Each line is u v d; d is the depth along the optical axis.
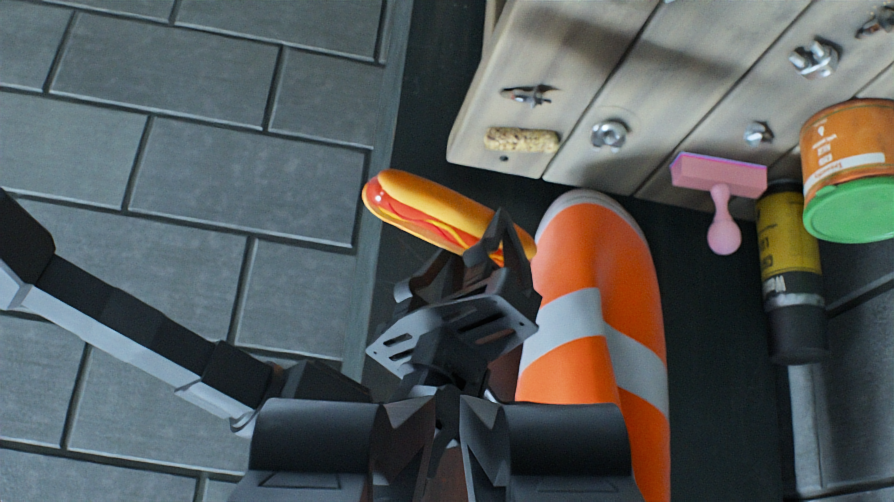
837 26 0.600
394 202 0.544
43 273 0.353
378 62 1.461
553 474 0.116
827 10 0.585
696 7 0.600
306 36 1.442
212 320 1.189
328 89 1.406
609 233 0.761
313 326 1.224
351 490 0.110
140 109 1.308
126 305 0.374
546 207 0.915
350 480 0.113
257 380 0.405
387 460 0.131
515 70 0.697
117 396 1.109
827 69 0.624
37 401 1.078
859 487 0.753
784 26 0.608
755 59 0.651
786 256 0.790
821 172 0.683
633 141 0.788
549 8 0.618
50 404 1.081
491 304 0.483
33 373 1.092
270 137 1.339
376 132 1.333
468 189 0.900
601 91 0.721
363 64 1.446
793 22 0.608
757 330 0.916
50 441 1.060
